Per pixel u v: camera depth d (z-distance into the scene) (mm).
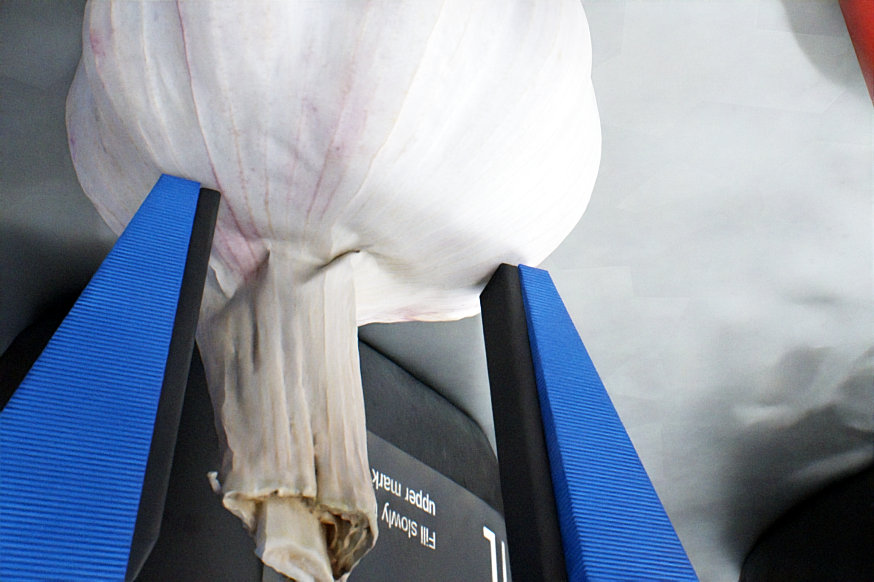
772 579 270
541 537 76
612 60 146
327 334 85
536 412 86
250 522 71
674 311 197
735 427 238
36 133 141
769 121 160
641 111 154
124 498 61
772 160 167
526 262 103
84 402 65
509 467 84
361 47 87
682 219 176
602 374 211
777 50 149
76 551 57
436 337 192
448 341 194
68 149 144
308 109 87
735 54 148
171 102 88
